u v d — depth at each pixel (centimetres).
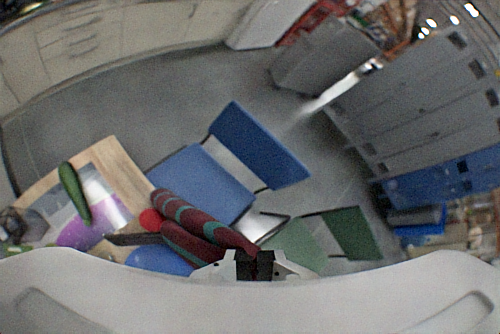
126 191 43.8
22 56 37.5
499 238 373.9
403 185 178.6
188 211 19.6
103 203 39.8
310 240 96.7
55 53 59.4
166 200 28.5
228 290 5.1
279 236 89.9
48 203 31.7
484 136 81.3
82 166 39.7
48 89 83.6
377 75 130.4
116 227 39.4
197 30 137.0
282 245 88.8
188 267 42.9
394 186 189.7
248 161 76.6
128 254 38.3
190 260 16.0
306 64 154.2
